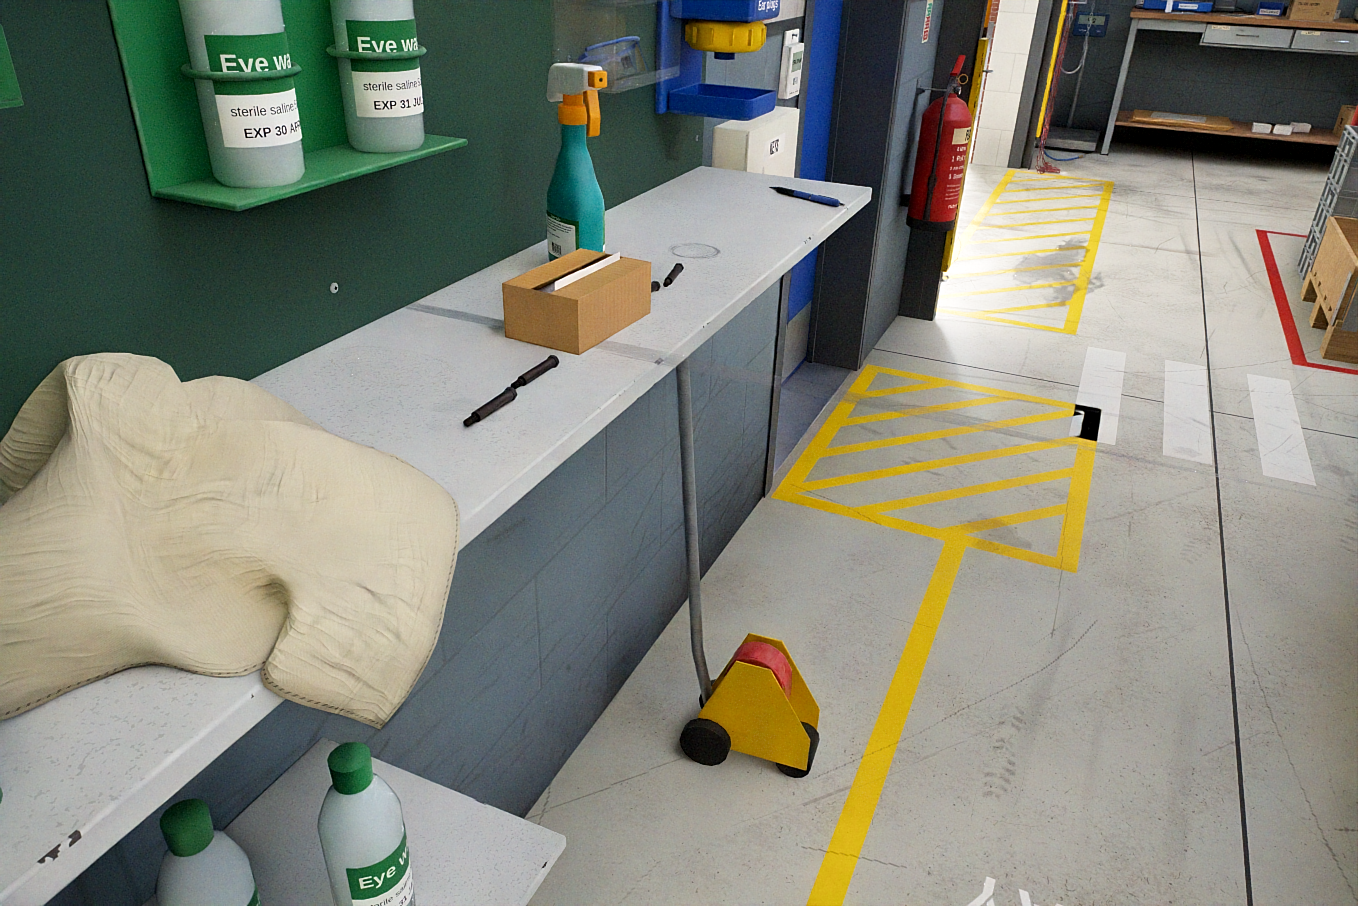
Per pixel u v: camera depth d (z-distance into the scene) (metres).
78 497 0.509
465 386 0.846
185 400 0.580
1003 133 6.168
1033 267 4.382
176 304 0.758
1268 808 1.681
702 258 1.191
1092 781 1.723
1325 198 4.214
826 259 3.167
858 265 3.132
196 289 0.771
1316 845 1.615
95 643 0.493
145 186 0.711
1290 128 6.325
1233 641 2.080
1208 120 6.597
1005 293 4.056
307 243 0.868
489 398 0.826
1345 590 2.256
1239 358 3.496
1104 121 7.139
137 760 0.465
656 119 1.450
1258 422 3.032
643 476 1.761
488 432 0.772
